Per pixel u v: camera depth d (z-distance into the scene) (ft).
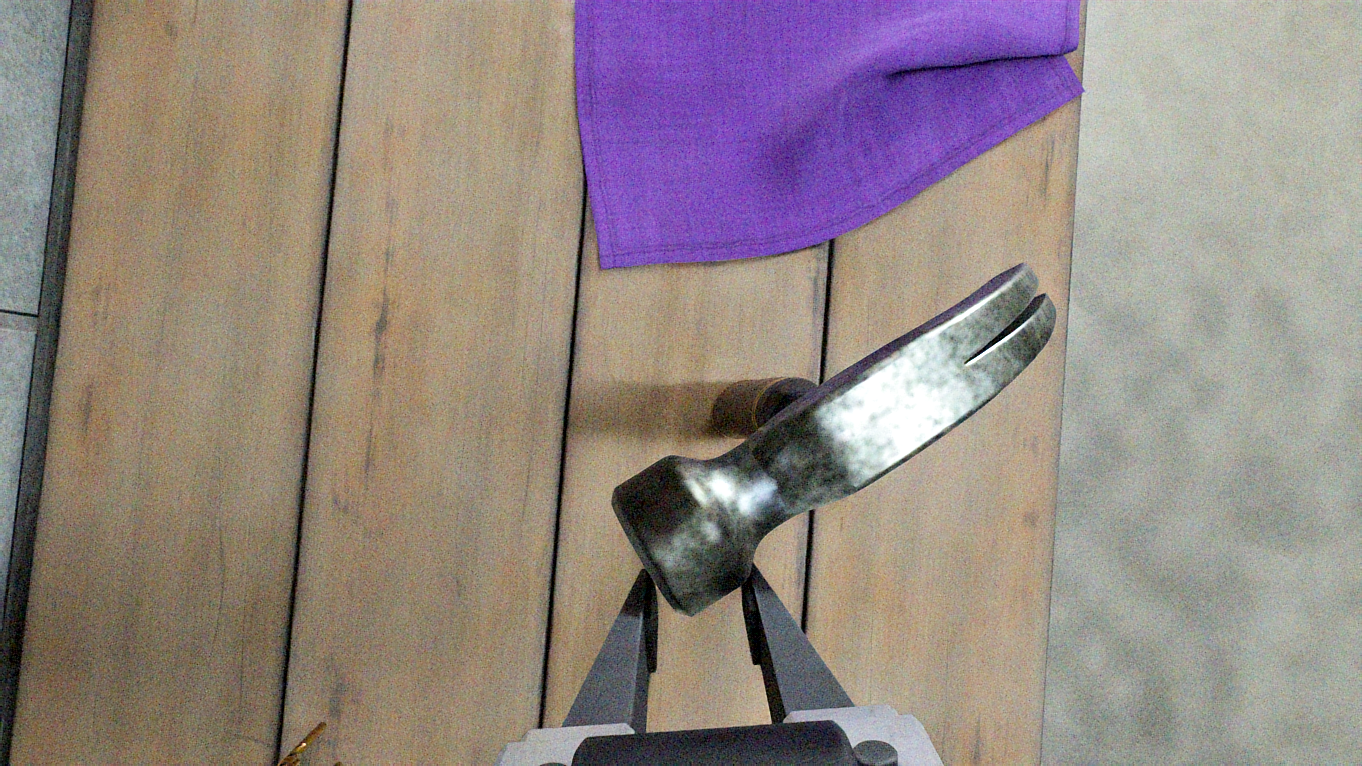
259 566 1.718
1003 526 1.778
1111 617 4.494
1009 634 1.769
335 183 1.756
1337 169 4.637
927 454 1.778
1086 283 4.561
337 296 1.746
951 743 1.756
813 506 0.711
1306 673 4.520
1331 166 4.636
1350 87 4.658
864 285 1.787
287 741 1.707
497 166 1.769
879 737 0.414
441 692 1.722
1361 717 4.522
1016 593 1.773
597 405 1.757
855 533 1.766
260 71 1.758
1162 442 4.541
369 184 1.757
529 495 1.744
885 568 1.765
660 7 1.783
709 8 1.787
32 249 1.738
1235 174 4.615
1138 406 4.544
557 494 1.750
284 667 1.718
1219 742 4.489
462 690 1.724
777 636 0.622
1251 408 4.567
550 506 1.745
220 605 1.712
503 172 1.769
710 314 1.773
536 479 1.746
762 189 1.776
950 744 1.756
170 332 1.730
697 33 1.784
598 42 1.775
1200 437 4.550
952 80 1.806
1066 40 1.795
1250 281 4.595
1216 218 4.601
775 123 1.764
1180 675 4.495
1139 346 4.558
